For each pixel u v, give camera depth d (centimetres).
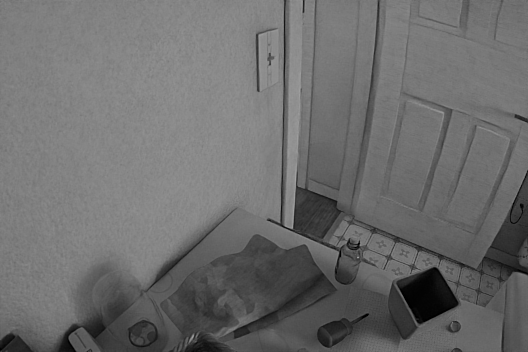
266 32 56.9
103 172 37.8
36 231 30.6
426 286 45.5
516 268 148.7
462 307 45.4
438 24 112.5
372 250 174.4
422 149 146.4
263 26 56.4
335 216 198.3
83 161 34.7
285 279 51.7
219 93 52.7
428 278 44.7
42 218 31.1
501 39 96.4
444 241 160.7
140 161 42.8
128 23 33.4
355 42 151.7
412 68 130.0
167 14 37.8
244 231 63.5
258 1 52.5
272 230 63.6
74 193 34.7
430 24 114.9
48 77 27.1
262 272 53.3
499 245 152.2
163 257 53.3
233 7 47.9
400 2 117.0
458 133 130.1
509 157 117.5
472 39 104.9
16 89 24.1
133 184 43.0
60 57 27.5
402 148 153.2
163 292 51.4
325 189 210.9
